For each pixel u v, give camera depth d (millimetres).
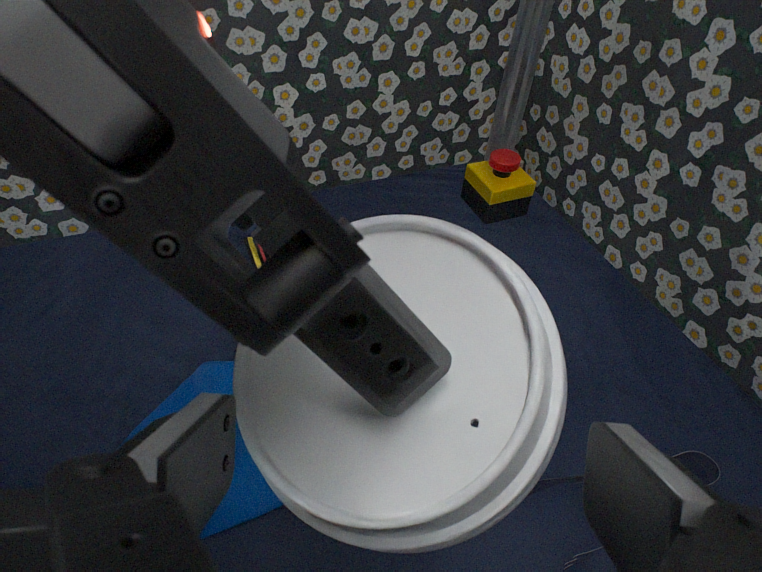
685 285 610
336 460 138
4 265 637
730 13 501
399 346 120
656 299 651
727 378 585
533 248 718
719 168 543
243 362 153
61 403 515
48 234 668
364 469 136
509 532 455
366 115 730
